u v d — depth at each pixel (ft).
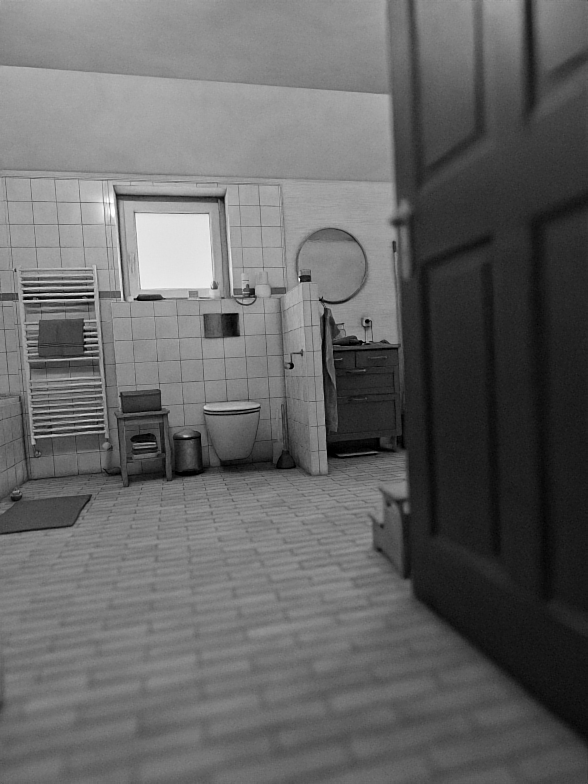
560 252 2.758
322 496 8.401
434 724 3.043
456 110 3.566
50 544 6.749
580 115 2.551
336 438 11.461
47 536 7.099
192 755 2.905
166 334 11.149
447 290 3.828
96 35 8.639
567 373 2.769
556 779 2.603
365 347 11.487
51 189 11.064
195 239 12.531
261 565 5.628
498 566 3.501
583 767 2.669
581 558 2.764
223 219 12.632
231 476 10.360
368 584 4.999
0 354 10.955
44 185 11.028
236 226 12.053
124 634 4.303
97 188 11.284
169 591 5.094
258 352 11.651
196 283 12.580
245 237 12.108
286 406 11.831
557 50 2.683
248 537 6.588
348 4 8.236
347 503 7.899
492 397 3.437
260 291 11.665
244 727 3.108
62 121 10.285
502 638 3.448
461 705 3.194
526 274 2.992
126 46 8.973
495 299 3.338
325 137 11.636
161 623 4.454
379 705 3.246
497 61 3.105
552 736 2.894
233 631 4.262
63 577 5.608
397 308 13.132
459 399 3.775
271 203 12.223
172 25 8.497
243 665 3.756
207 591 5.045
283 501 8.230
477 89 3.336
